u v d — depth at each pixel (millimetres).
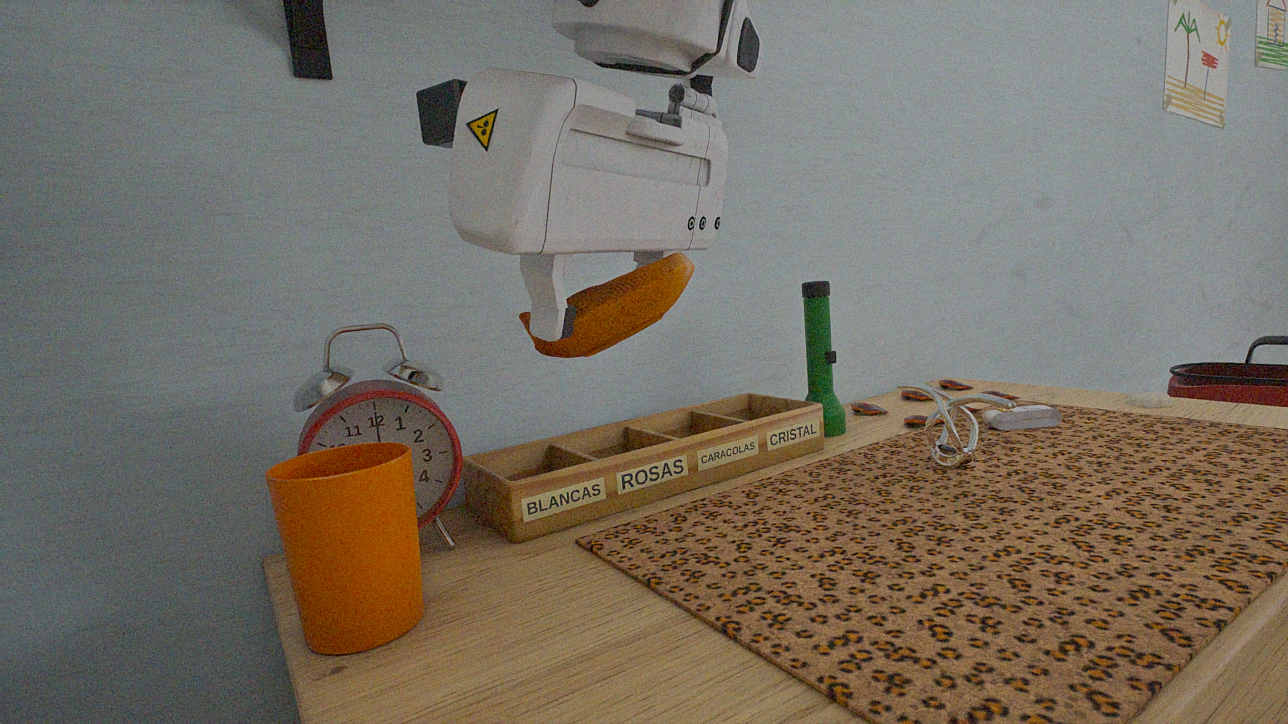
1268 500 414
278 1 456
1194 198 1332
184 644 454
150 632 443
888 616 320
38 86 394
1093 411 655
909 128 833
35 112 394
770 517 456
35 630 411
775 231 722
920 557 378
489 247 292
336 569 323
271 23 455
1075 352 1110
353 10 482
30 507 406
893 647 294
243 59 448
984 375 966
